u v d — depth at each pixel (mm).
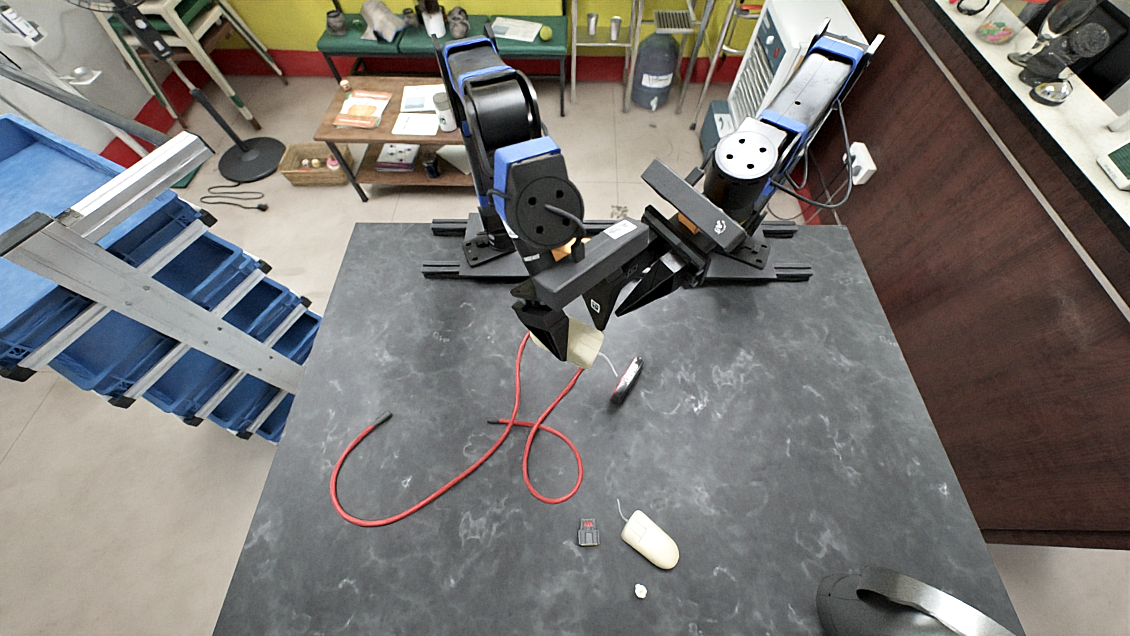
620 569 642
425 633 604
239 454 1588
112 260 697
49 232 620
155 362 879
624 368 810
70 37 2062
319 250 2087
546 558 650
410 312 877
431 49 2259
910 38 1514
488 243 912
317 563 649
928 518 675
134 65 2243
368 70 2802
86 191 880
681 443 737
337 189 2303
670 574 638
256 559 652
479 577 638
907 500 688
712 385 791
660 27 2061
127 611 1343
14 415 1671
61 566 1407
